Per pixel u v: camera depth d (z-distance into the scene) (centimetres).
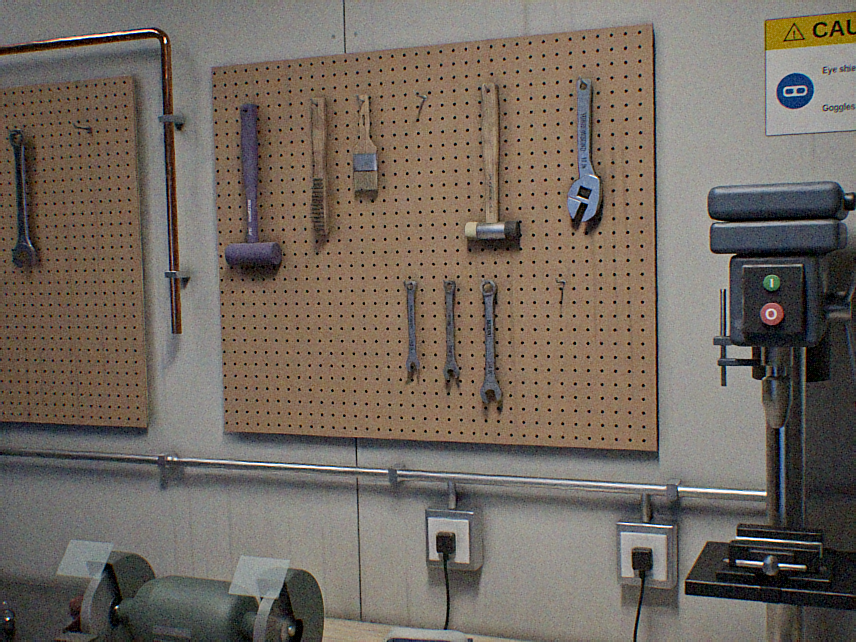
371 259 222.1
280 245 229.7
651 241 200.8
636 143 200.6
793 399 171.2
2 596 254.3
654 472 206.0
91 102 245.2
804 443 172.7
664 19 199.5
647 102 199.3
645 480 206.7
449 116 213.7
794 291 149.7
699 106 198.3
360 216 222.4
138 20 241.9
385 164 219.5
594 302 205.6
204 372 241.9
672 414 204.0
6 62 256.4
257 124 229.8
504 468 217.1
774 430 172.7
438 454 222.2
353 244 223.4
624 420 205.0
